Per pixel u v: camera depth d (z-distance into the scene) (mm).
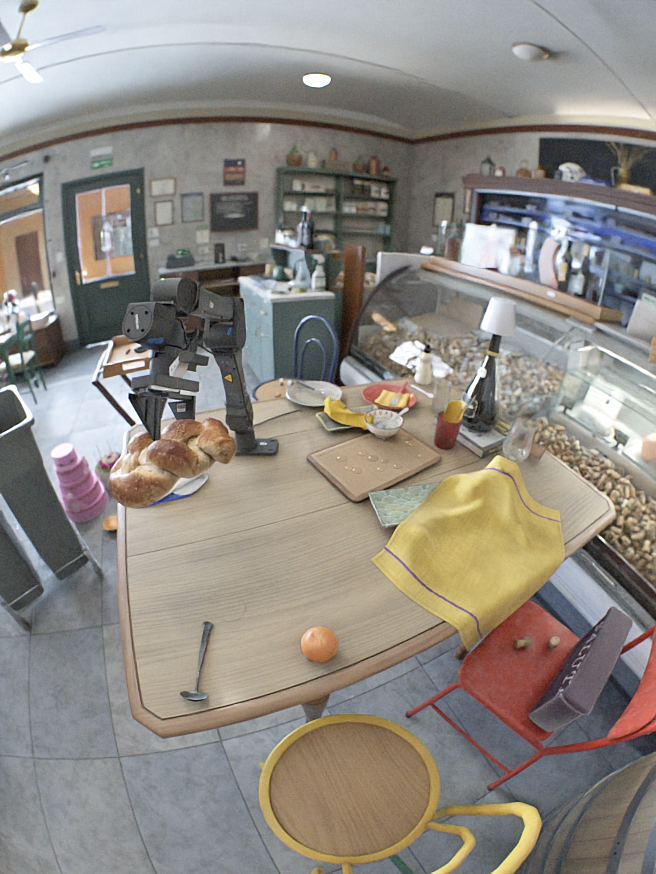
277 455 1063
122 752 788
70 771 648
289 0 1188
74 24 800
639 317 1130
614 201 1822
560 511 871
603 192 1870
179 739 887
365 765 575
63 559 1236
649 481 1065
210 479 957
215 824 630
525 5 802
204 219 4118
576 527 815
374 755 596
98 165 3091
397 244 5417
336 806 486
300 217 4603
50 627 1148
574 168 2074
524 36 1194
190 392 599
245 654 554
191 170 3674
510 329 972
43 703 844
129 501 455
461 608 640
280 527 825
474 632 670
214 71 2342
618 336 1179
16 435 942
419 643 582
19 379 3406
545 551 751
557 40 1068
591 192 1972
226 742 908
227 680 508
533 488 957
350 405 1340
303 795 509
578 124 2117
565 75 1537
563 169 2151
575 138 2259
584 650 638
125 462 516
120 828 521
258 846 579
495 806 353
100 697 952
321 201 4388
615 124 1773
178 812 642
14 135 2220
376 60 2201
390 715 1025
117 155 3135
